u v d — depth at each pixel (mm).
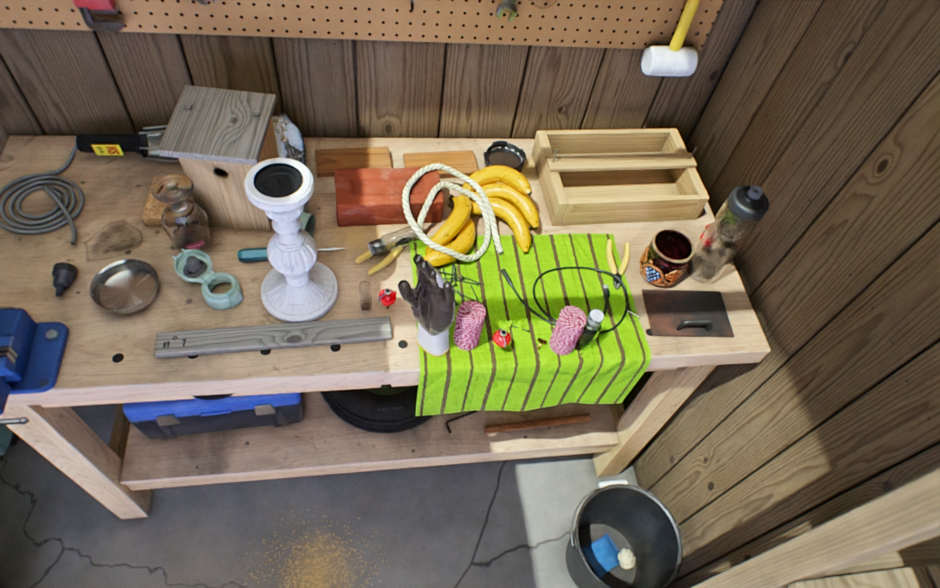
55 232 1203
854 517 621
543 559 1817
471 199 1349
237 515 1780
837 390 1113
